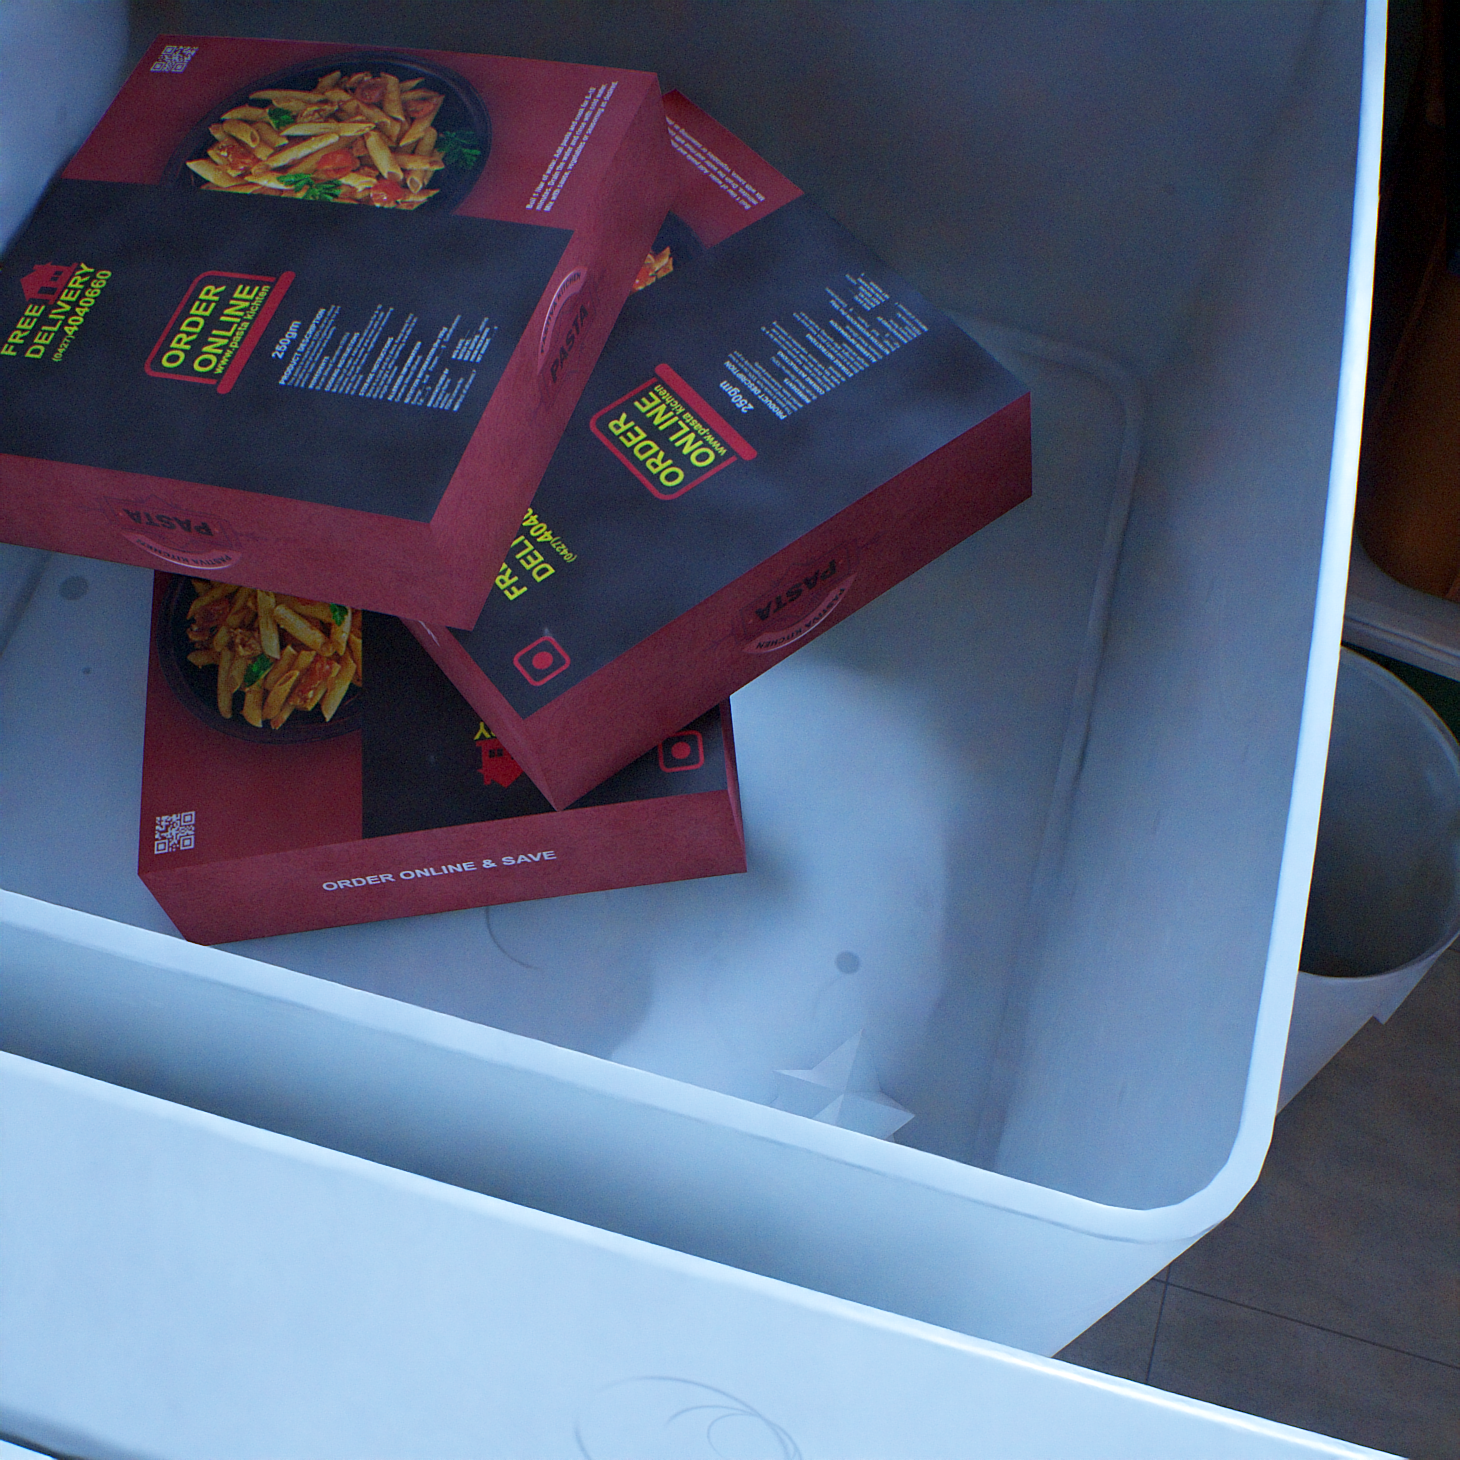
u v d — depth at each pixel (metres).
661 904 0.856
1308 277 0.660
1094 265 0.923
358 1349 0.409
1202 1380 1.370
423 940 0.847
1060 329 0.964
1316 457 0.591
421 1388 0.407
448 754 0.780
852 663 0.902
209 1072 0.559
